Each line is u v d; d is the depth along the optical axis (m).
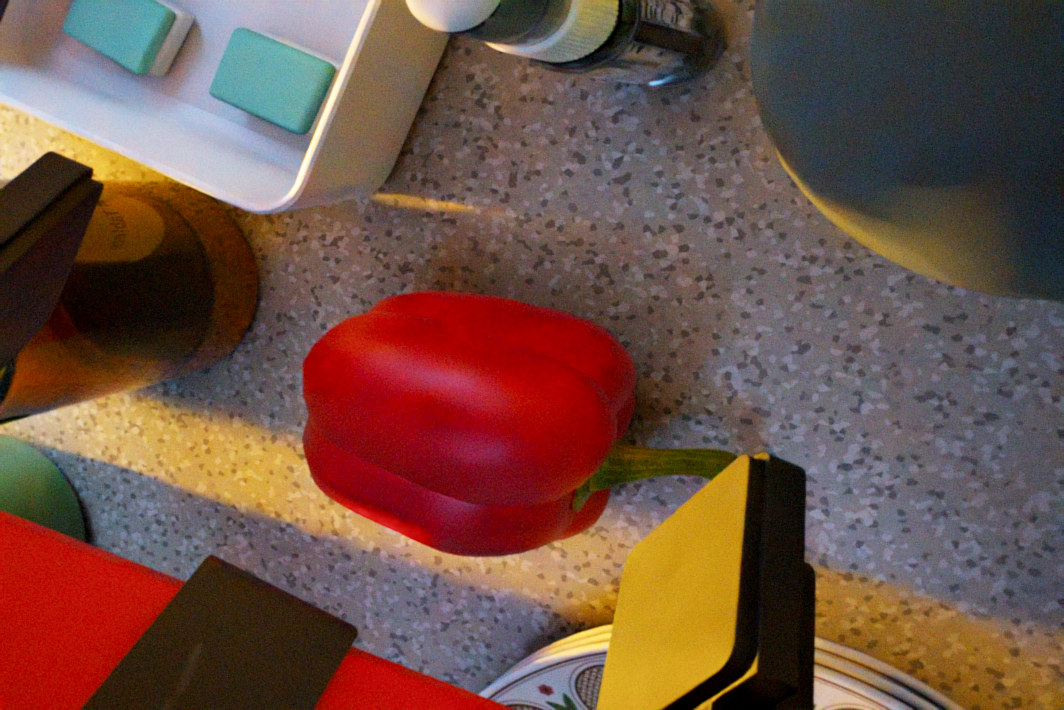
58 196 0.136
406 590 0.384
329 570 0.396
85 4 0.379
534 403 0.276
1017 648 0.305
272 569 0.406
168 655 0.083
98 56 0.398
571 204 0.338
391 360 0.294
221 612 0.088
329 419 0.305
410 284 0.365
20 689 0.079
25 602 0.084
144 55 0.373
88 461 0.435
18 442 0.440
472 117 0.347
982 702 0.311
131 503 0.429
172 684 0.081
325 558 0.396
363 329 0.310
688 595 0.143
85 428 0.433
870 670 0.303
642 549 0.166
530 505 0.291
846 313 0.310
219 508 0.412
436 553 0.376
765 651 0.125
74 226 0.142
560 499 0.295
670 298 0.330
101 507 0.436
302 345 0.386
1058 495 0.295
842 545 0.320
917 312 0.302
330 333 0.320
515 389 0.279
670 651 0.138
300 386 0.389
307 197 0.322
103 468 0.433
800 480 0.149
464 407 0.279
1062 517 0.295
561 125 0.335
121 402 0.423
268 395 0.395
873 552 0.317
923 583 0.312
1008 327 0.293
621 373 0.303
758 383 0.323
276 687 0.085
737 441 0.328
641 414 0.339
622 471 0.304
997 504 0.301
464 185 0.351
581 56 0.257
